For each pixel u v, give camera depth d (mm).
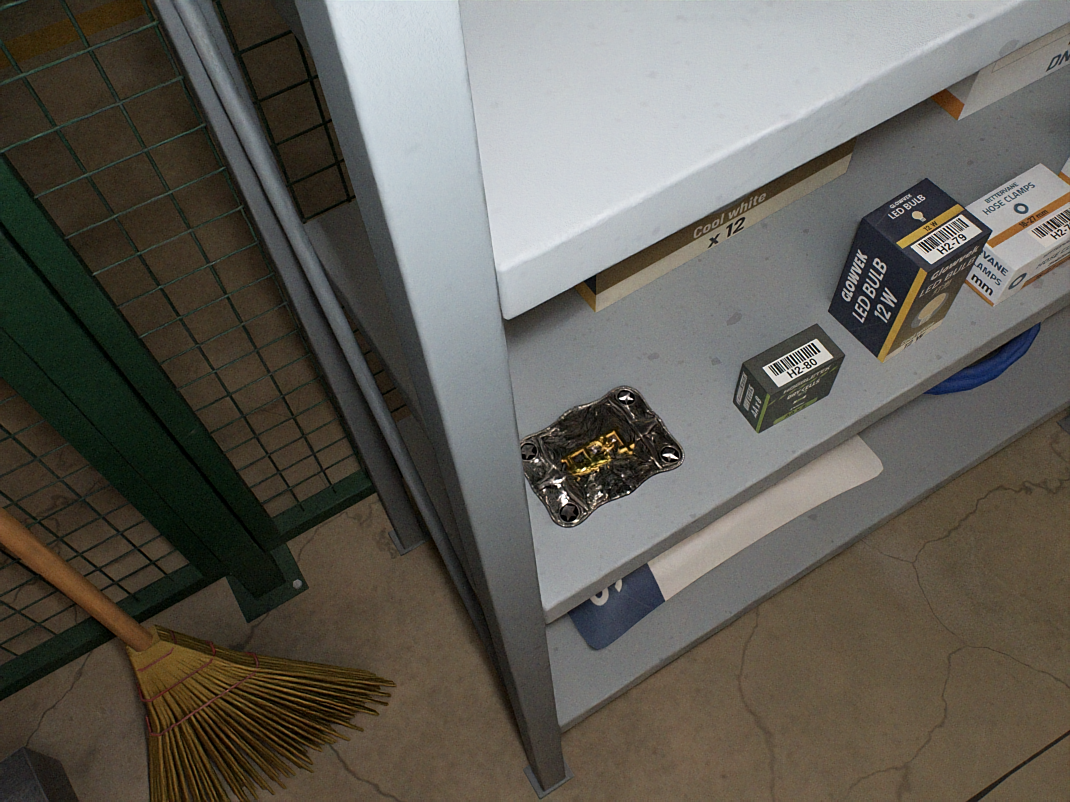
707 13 418
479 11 426
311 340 978
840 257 847
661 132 385
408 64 258
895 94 414
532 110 394
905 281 711
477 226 325
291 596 1443
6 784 1299
